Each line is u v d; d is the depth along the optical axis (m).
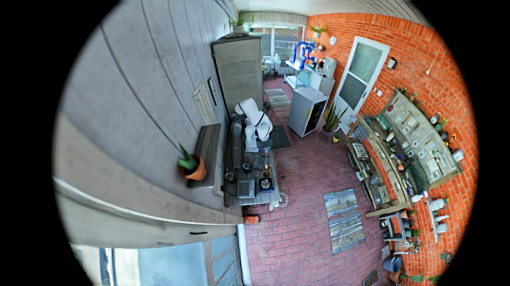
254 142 1.050
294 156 2.035
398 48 0.551
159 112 0.276
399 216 0.904
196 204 0.429
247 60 0.818
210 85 0.711
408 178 0.793
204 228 0.612
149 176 0.229
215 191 0.683
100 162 0.079
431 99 0.414
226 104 1.192
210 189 0.657
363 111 1.788
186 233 0.426
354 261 1.005
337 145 2.177
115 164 0.114
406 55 0.496
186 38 0.325
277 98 3.112
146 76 0.187
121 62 0.089
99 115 0.076
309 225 1.406
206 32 0.519
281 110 2.772
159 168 0.275
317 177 1.809
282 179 1.803
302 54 2.302
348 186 1.689
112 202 0.093
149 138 0.238
